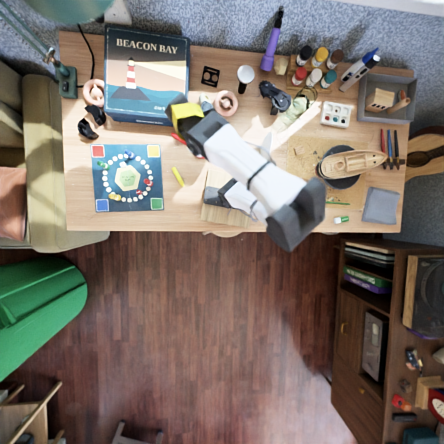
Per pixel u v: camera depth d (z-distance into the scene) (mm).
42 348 1350
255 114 652
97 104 579
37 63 722
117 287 1375
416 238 1268
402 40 605
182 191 645
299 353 1573
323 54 586
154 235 1377
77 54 581
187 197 648
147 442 1486
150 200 632
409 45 622
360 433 1213
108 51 536
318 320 1569
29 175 726
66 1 203
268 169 267
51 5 204
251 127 654
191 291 1436
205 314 1461
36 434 1239
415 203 1276
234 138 294
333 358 1468
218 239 1430
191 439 1524
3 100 671
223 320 1480
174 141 630
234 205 498
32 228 741
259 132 658
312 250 1518
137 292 1393
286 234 259
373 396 1124
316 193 242
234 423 1555
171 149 631
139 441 1367
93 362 1395
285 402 1592
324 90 657
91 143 603
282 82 654
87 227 620
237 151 286
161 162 631
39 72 769
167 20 554
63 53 577
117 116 571
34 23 570
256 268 1479
